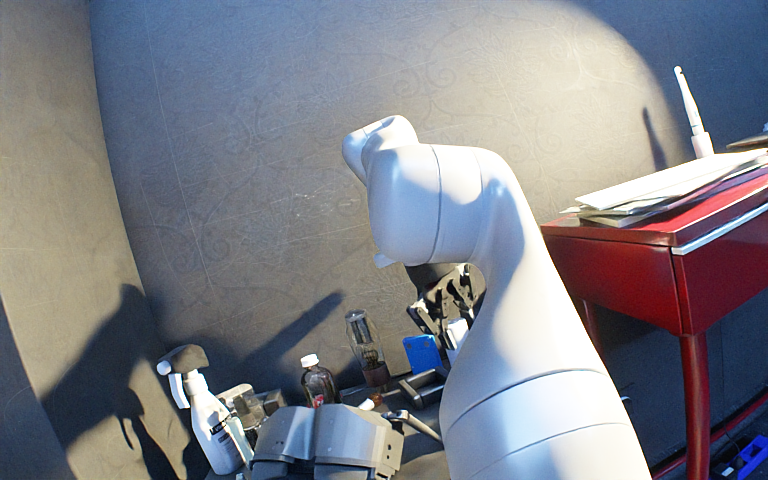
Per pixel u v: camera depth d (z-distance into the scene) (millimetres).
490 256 330
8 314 394
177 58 788
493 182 331
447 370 756
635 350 878
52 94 595
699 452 472
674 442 901
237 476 492
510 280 261
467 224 330
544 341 207
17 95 486
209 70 794
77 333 537
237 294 815
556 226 745
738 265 432
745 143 672
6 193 440
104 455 484
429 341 735
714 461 861
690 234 424
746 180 511
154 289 803
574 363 196
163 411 705
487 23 829
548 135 845
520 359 201
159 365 538
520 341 209
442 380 701
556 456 161
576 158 851
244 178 808
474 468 180
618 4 848
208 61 793
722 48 874
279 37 802
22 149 492
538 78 840
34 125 531
